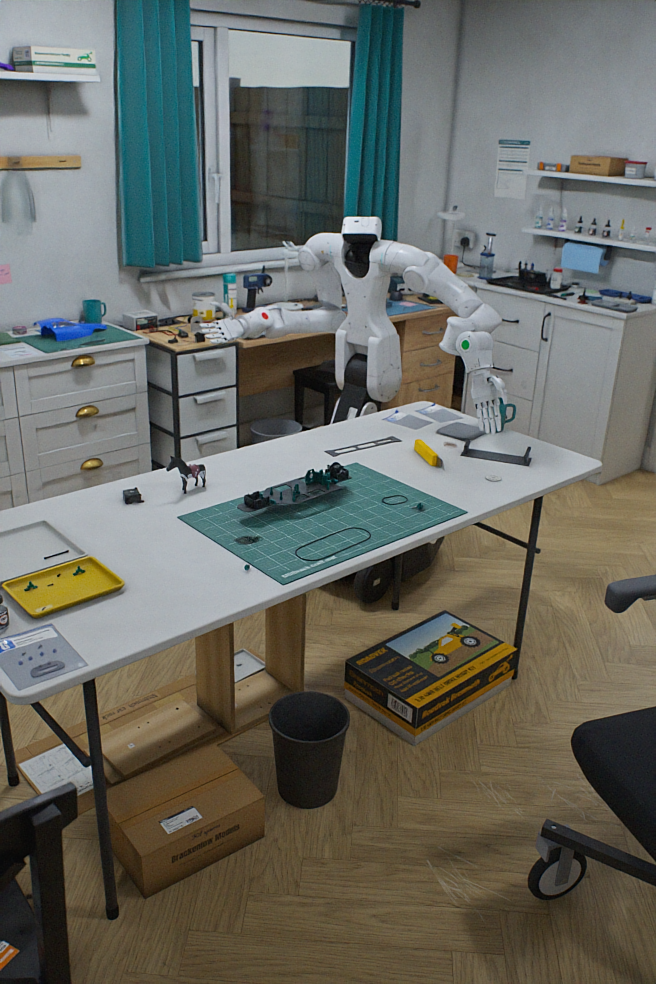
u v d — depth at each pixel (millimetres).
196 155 3761
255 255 4386
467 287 2846
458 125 4892
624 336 4003
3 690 1497
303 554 1972
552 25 4311
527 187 4656
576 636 3057
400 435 2720
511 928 1947
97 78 3303
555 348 4288
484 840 2183
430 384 4647
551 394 4374
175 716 2537
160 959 1847
